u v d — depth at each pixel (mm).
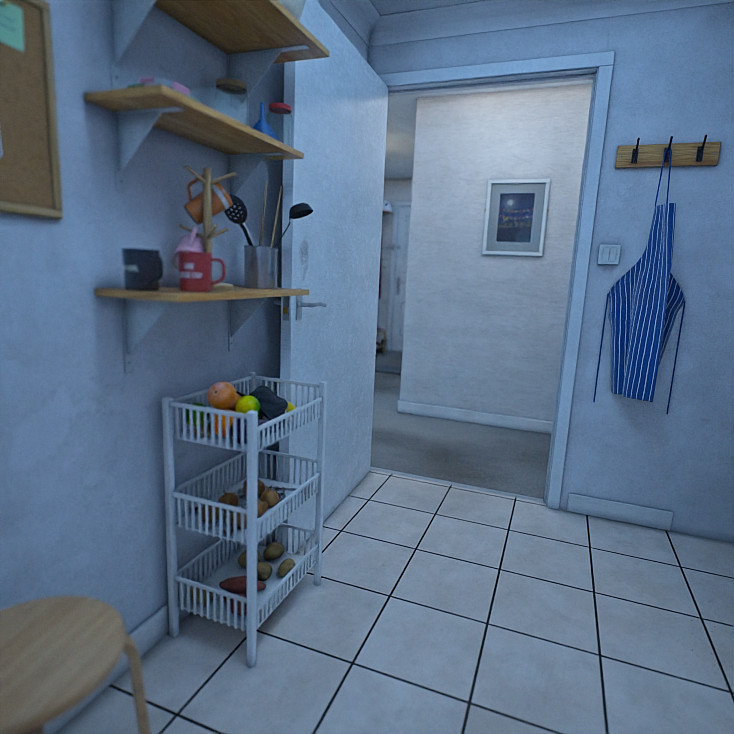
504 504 2552
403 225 6994
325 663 1470
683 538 2290
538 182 3498
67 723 1244
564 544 2192
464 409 3958
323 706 1325
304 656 1493
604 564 2050
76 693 802
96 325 1214
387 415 4043
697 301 2178
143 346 1359
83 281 1169
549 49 2233
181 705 1309
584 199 2262
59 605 1000
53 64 1049
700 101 2066
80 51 1101
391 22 2414
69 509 1199
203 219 1353
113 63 1177
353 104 2111
